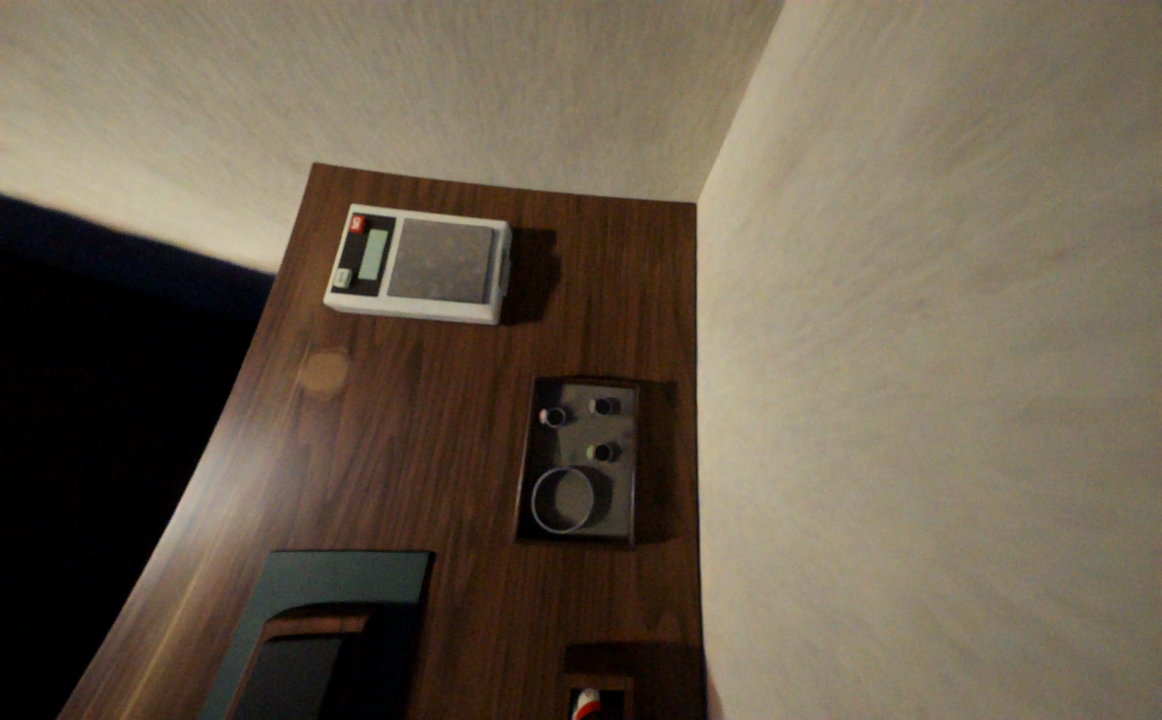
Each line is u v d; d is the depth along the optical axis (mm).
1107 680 77
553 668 270
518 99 297
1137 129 78
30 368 740
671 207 388
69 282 774
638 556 291
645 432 319
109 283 826
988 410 93
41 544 782
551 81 281
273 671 247
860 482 129
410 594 277
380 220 340
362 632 257
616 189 384
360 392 321
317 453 306
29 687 809
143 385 868
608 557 290
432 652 271
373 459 306
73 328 778
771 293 204
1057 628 82
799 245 180
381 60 282
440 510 296
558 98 293
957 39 115
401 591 278
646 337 345
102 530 847
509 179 382
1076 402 79
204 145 393
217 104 343
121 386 839
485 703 264
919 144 120
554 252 368
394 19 257
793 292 181
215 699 261
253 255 619
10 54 339
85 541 829
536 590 283
